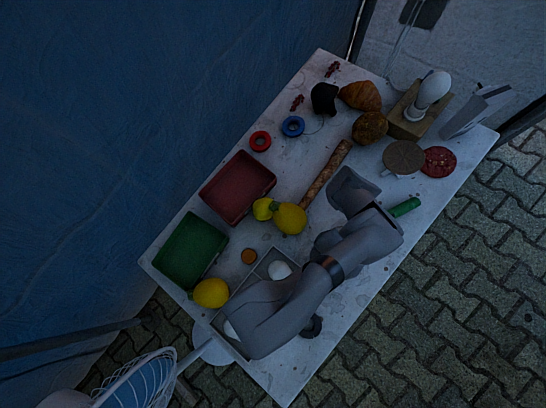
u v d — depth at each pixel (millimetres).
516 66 1007
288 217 617
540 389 1089
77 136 548
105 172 659
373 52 1329
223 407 1307
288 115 771
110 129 598
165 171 844
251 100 1008
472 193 1302
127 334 1488
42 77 429
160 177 838
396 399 1178
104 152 625
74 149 553
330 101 682
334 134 730
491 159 1325
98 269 913
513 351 1135
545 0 830
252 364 640
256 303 266
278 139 760
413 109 617
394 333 1234
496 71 1054
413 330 1222
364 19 1177
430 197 646
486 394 1119
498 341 1151
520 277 1188
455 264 1248
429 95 554
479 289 1208
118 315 1257
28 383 1040
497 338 1154
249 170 753
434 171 645
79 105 508
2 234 562
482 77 1104
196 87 727
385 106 720
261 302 268
